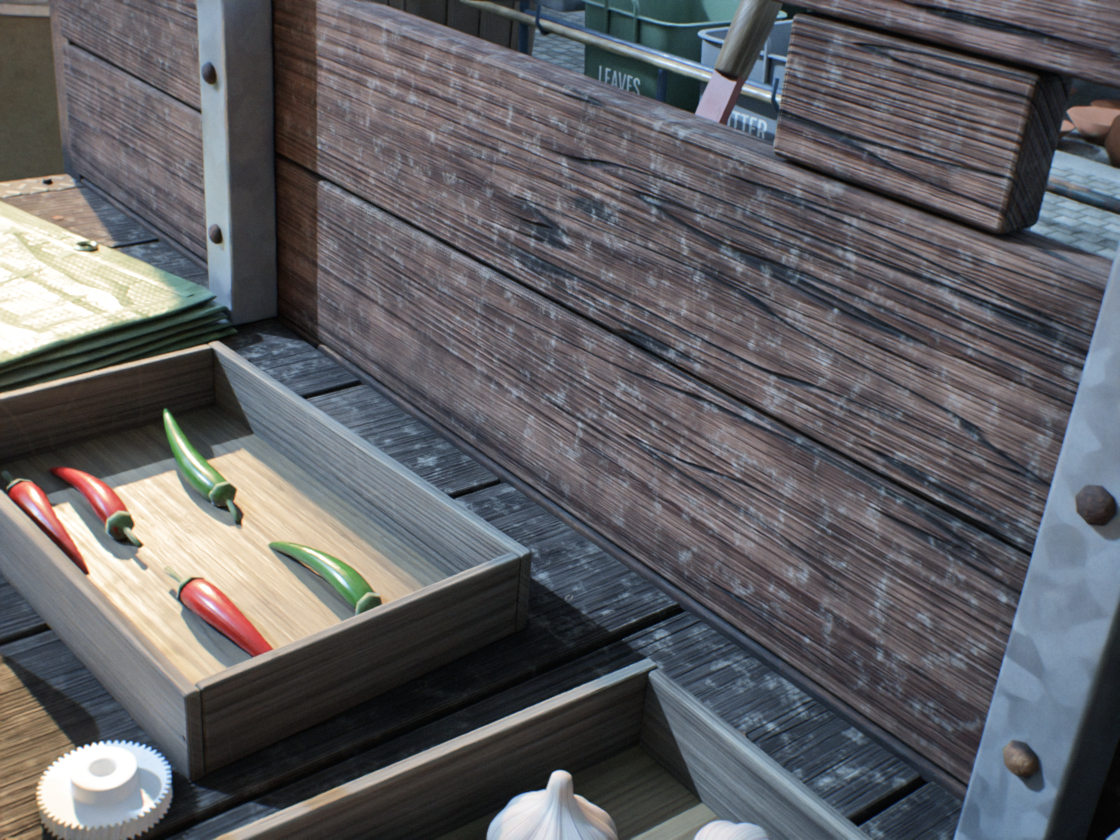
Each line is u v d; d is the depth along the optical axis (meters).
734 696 0.702
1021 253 0.560
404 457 0.899
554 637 0.734
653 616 0.760
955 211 0.580
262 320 1.078
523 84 0.781
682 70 2.883
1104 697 0.539
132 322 0.985
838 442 0.659
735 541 0.732
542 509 0.852
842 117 0.614
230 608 0.695
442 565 0.769
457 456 0.906
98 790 0.581
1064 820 0.568
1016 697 0.560
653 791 0.624
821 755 0.666
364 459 0.803
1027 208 0.570
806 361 0.662
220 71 0.975
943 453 0.612
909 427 0.623
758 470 0.706
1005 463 0.588
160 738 0.626
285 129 1.007
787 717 0.690
